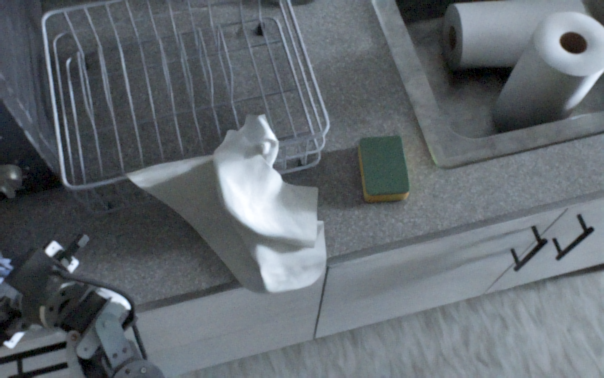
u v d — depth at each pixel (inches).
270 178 37.16
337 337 72.05
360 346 71.72
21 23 37.22
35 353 39.67
